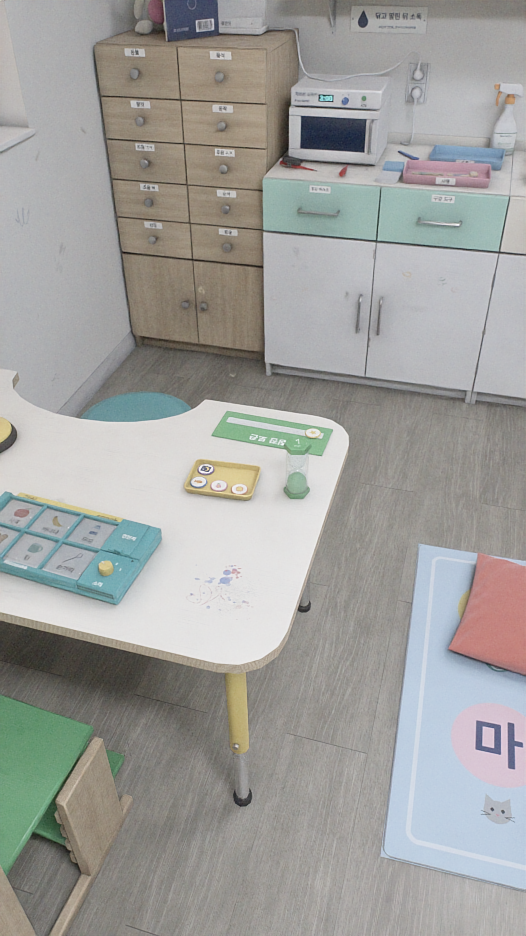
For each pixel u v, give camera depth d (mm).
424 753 1609
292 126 2459
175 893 1398
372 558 2087
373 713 1696
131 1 2595
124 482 1489
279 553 1323
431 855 1440
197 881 1414
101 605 1233
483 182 2267
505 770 1575
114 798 1426
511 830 1475
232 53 2272
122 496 1455
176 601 1238
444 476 2371
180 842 1473
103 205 2638
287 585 1262
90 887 1403
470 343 2538
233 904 1381
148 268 2812
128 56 2365
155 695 1743
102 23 2434
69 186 2401
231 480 1483
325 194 2371
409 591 1987
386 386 2792
